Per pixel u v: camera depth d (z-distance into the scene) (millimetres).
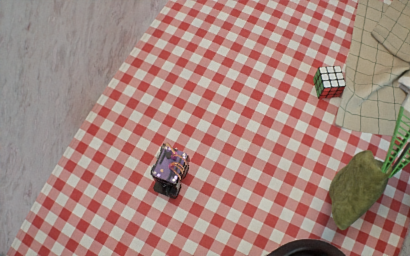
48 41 586
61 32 608
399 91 840
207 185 770
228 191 764
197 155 794
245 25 917
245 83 855
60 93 691
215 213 748
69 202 761
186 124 821
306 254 705
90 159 796
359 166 558
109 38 771
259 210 748
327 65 870
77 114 788
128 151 801
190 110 833
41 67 600
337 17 925
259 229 734
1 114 549
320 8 936
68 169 788
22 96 584
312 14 929
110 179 778
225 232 733
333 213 588
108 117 832
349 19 923
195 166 786
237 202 755
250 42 897
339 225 575
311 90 846
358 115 818
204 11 936
